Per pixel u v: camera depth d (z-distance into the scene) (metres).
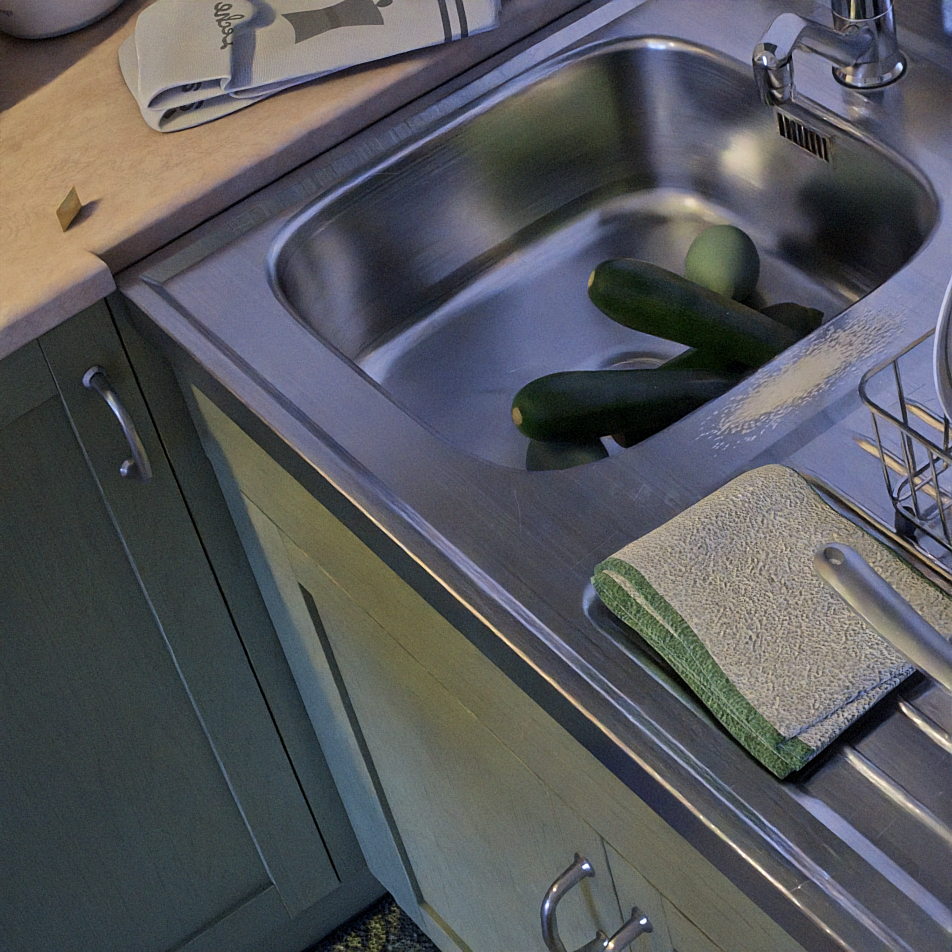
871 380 1.443
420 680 1.632
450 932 2.053
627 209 1.866
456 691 1.566
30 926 1.973
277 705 2.011
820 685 1.255
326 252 1.723
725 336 1.638
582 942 1.688
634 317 1.635
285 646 1.958
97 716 1.897
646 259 1.831
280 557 1.785
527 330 1.797
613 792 1.391
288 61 1.744
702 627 1.304
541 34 1.794
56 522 1.769
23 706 1.842
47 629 1.817
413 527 1.417
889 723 1.247
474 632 1.373
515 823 1.660
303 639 1.875
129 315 1.676
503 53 1.784
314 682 1.930
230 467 1.763
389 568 1.538
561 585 1.367
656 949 1.502
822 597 1.304
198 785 2.012
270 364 1.573
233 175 1.699
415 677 1.639
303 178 1.714
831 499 1.380
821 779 1.229
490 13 1.743
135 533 1.813
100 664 1.870
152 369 1.742
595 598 1.357
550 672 1.308
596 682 1.298
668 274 1.639
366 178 1.721
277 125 1.721
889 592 1.205
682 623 1.310
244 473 1.735
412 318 1.805
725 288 1.730
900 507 1.333
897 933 1.141
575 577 1.369
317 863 2.151
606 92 1.805
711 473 1.410
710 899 1.345
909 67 1.679
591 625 1.339
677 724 1.271
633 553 1.349
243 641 1.947
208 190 1.692
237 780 2.027
